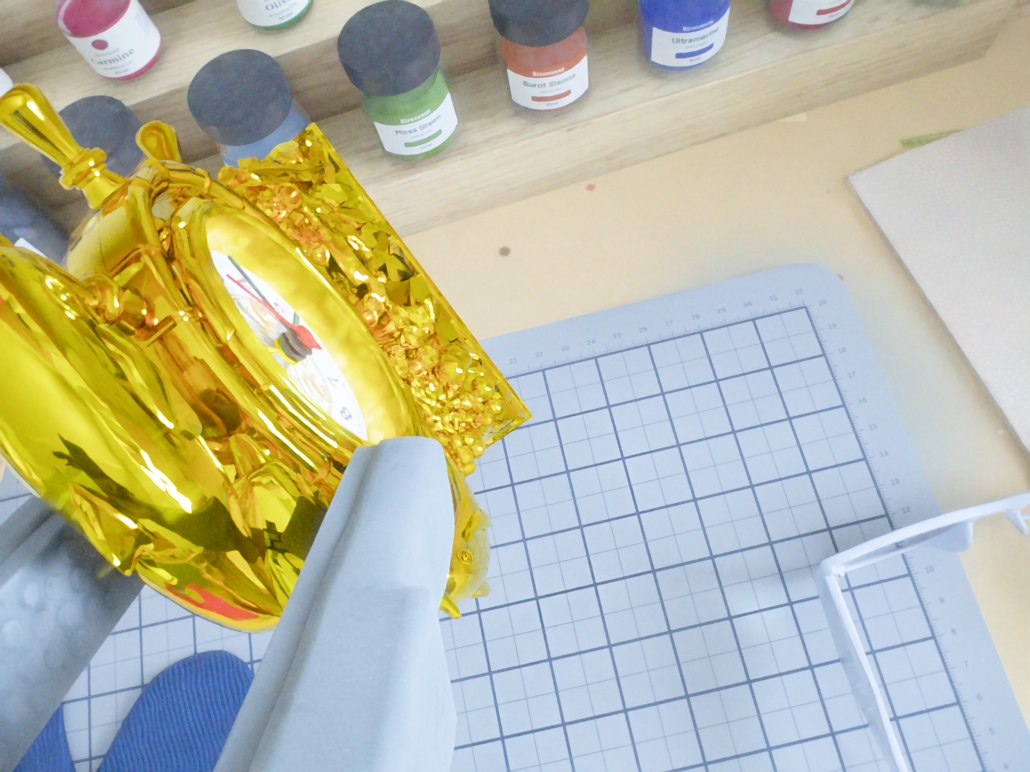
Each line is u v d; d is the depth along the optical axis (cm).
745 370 34.9
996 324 34.1
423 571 8.2
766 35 36.5
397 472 9.2
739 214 38.2
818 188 38.2
